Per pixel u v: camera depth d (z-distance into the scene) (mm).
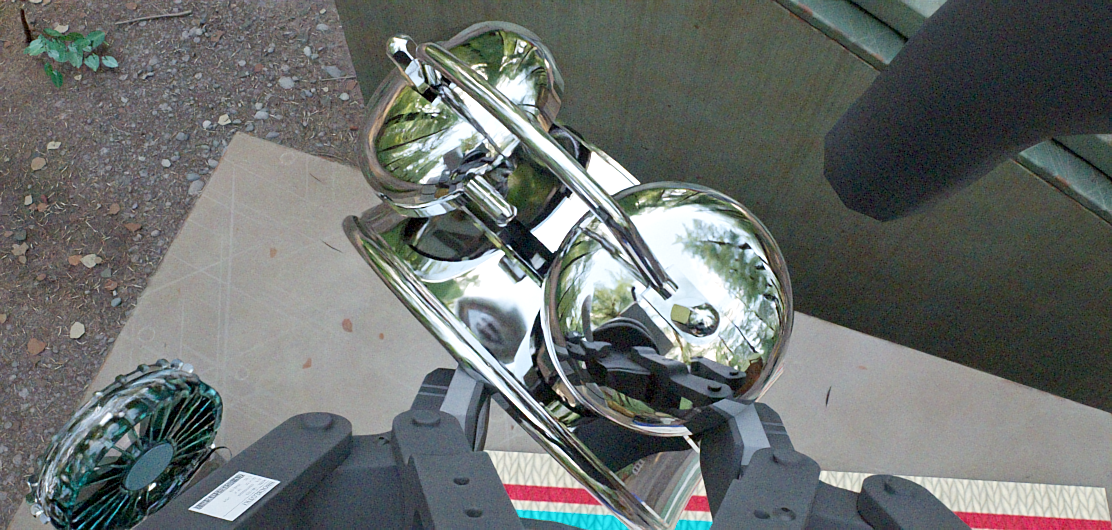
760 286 174
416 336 530
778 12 500
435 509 128
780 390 520
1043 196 560
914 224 632
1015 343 729
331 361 523
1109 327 662
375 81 710
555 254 179
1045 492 496
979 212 596
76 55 1729
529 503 490
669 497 213
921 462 505
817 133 581
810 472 161
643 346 170
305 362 523
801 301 790
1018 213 583
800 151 604
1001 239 613
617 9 543
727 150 631
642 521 204
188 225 557
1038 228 589
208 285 541
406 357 525
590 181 150
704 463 204
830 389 519
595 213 151
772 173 637
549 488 493
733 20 518
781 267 178
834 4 501
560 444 189
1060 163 545
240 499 135
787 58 530
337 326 532
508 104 153
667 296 166
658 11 532
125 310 1554
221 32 1785
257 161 575
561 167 150
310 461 148
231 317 533
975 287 676
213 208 561
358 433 507
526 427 188
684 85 584
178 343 526
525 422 188
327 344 527
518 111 153
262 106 1719
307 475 147
